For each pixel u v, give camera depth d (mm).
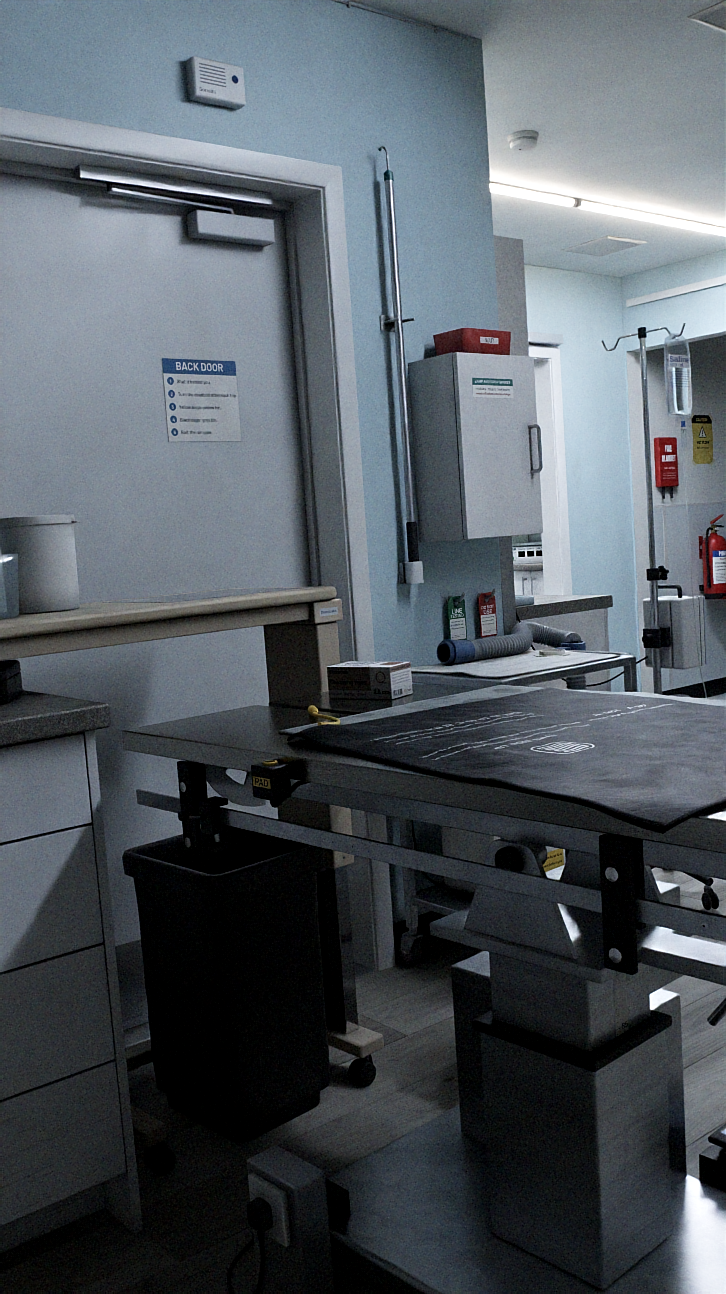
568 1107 1602
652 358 6728
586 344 6362
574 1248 1625
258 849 2454
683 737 1498
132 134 2528
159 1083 2389
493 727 1665
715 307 6072
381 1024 2733
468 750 1515
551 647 3584
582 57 3365
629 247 5776
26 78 2390
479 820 1662
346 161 2917
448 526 3023
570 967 1524
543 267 6125
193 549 2851
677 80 3592
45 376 2594
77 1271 1861
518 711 1807
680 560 6965
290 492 3026
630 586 6677
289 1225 1692
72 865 1856
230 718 2004
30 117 2382
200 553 2863
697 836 1150
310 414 3012
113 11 2505
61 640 1960
